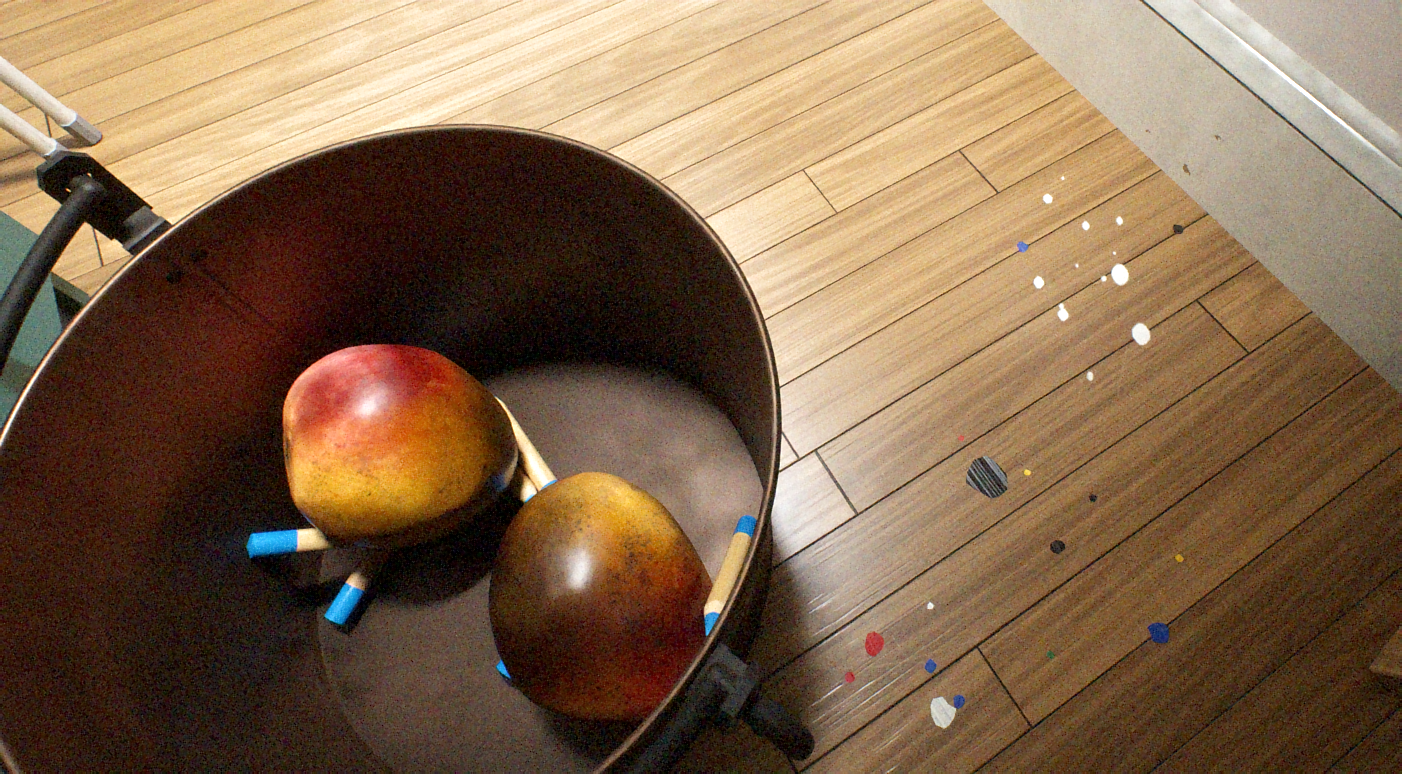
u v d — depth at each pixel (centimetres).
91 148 72.3
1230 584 54.0
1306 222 60.4
